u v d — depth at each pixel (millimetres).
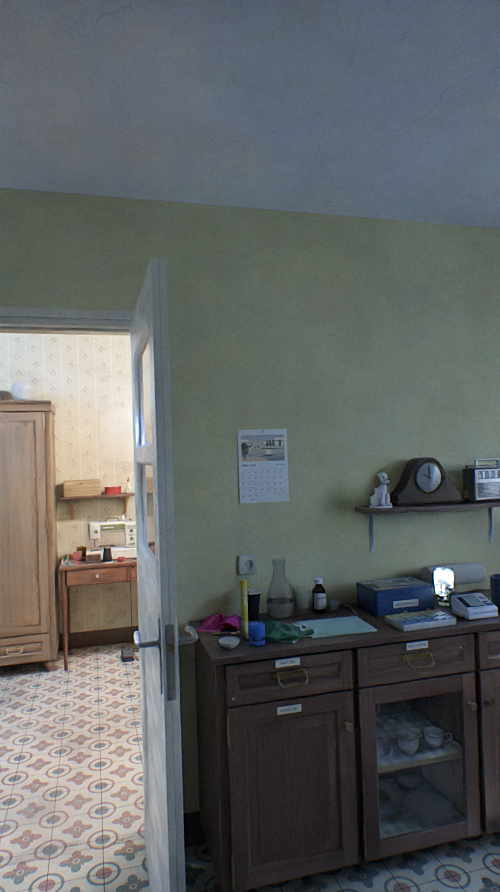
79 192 2242
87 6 1321
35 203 2210
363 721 2030
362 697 2031
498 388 2724
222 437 2375
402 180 2230
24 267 2194
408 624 2097
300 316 2477
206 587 2343
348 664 2021
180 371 2337
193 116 1764
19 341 4694
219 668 1923
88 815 2519
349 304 2537
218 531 2361
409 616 2186
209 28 1402
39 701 3725
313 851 1979
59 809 2569
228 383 2388
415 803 2295
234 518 2380
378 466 2553
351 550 2510
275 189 2271
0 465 4152
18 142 1876
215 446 2367
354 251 2550
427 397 2625
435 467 2494
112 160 2009
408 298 2613
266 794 1934
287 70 1565
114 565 4338
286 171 2128
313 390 2483
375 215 2555
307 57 1516
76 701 3707
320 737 1988
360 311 2550
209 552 2349
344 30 1423
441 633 2095
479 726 2172
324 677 2005
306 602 2451
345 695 2015
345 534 2505
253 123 1812
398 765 2124
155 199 2325
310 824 1971
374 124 1839
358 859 2033
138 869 2179
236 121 1798
